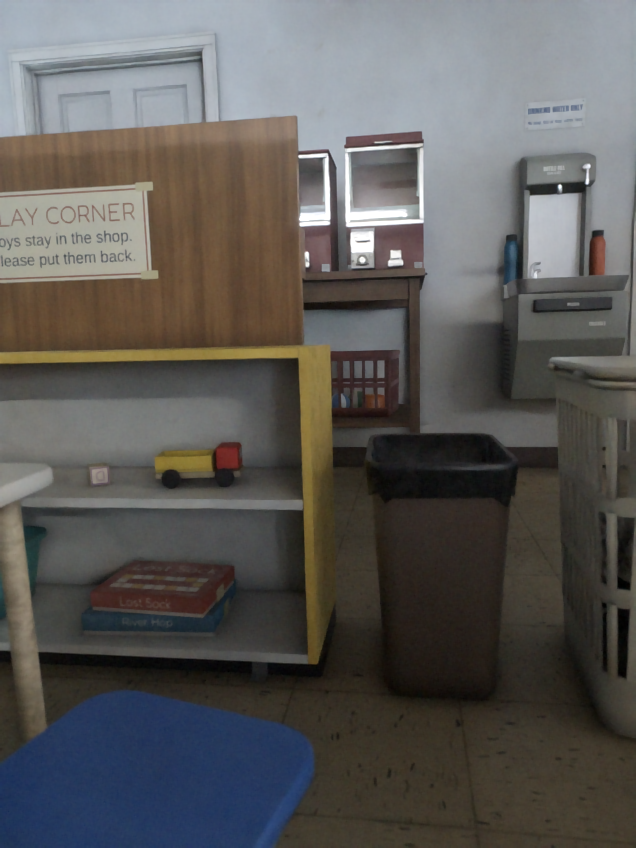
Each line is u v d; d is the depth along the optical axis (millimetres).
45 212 1425
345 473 3027
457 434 1363
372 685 1188
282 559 1440
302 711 1112
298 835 838
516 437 3051
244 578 1459
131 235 1404
